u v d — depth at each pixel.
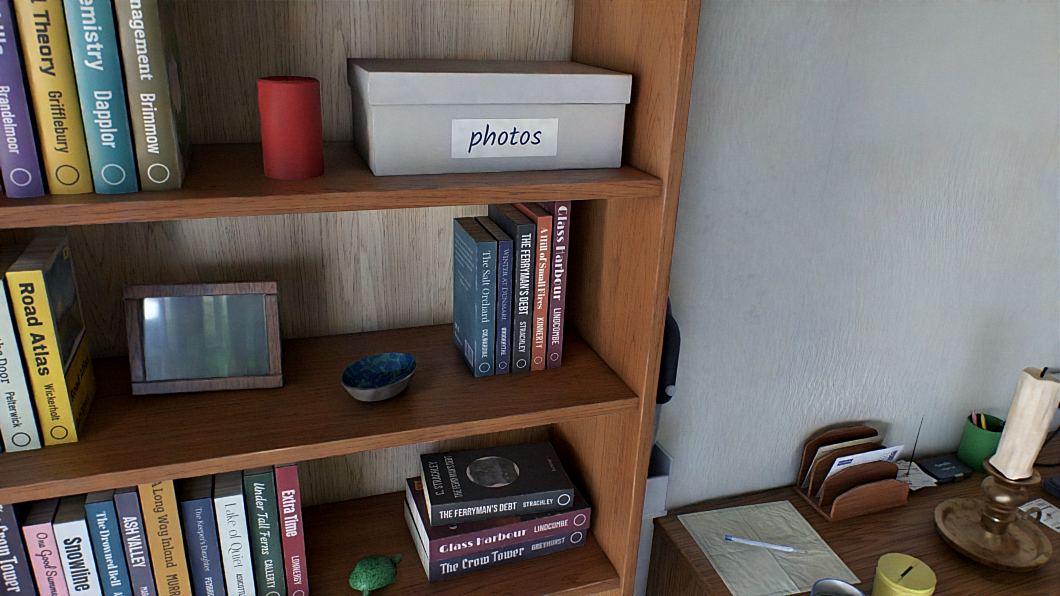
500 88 0.790
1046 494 1.520
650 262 0.868
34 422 0.757
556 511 1.045
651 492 1.239
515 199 0.774
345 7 0.911
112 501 0.823
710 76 1.139
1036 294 1.582
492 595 0.986
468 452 1.114
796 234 1.304
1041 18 1.316
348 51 0.930
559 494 1.039
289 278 1.007
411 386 0.925
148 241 0.931
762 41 1.147
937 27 1.248
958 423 1.649
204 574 0.900
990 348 1.594
